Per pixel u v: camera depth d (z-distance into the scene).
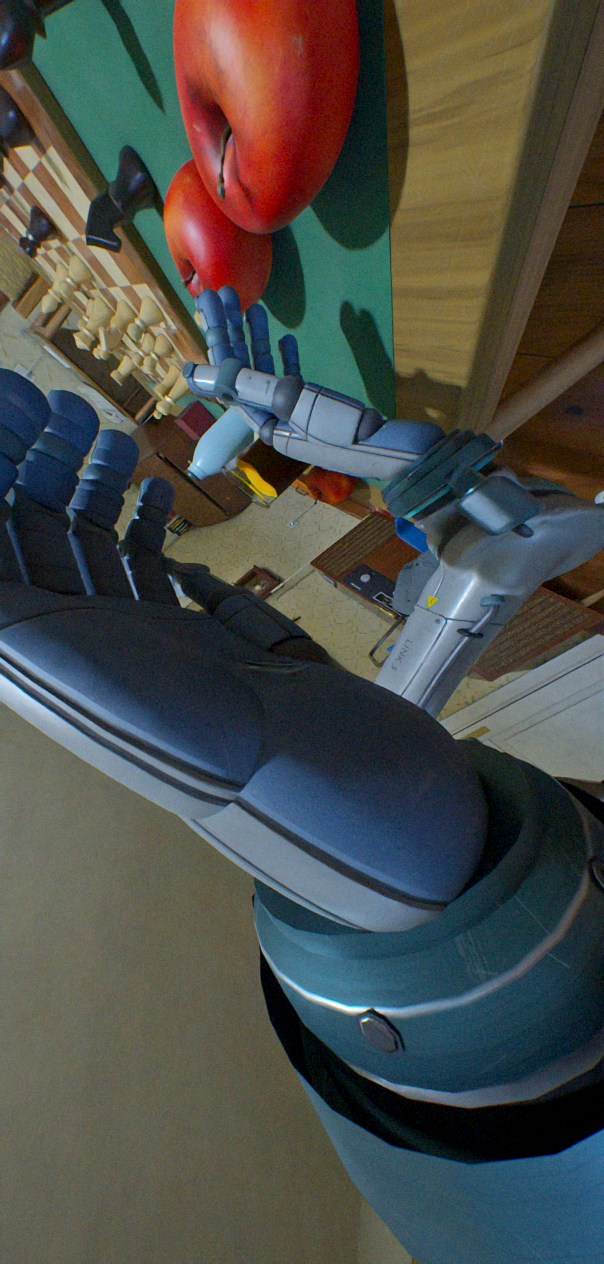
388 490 0.178
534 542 0.153
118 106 0.166
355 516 2.145
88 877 1.199
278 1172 0.887
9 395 0.057
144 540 0.114
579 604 1.150
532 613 1.203
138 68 0.144
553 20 0.078
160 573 0.113
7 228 0.369
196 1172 0.806
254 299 0.190
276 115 0.097
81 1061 0.839
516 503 0.102
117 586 0.090
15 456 0.061
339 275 0.169
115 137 0.183
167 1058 0.938
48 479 0.076
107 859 1.292
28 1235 0.628
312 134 0.102
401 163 0.116
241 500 2.486
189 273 0.184
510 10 0.080
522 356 0.699
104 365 1.640
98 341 1.552
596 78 0.121
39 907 1.043
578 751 1.363
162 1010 1.018
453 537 0.175
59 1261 0.625
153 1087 0.877
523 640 1.195
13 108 0.196
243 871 1.645
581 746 1.363
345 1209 0.906
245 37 0.086
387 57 0.098
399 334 0.177
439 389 0.192
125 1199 0.719
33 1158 0.694
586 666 1.414
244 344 0.169
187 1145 0.831
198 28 0.089
